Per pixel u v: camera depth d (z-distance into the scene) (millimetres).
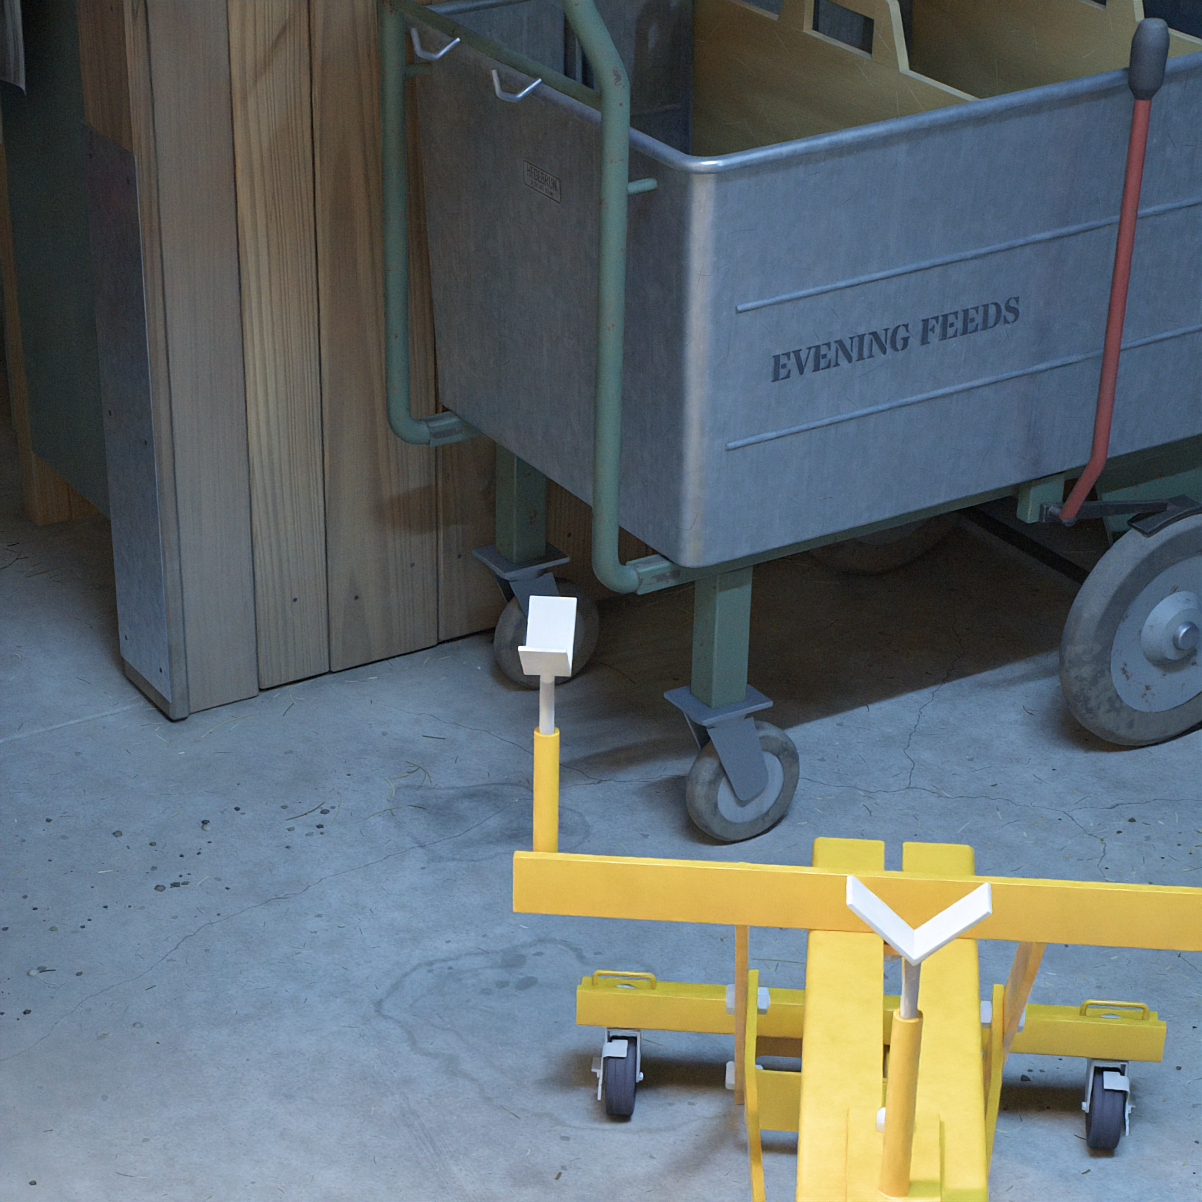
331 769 3243
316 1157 2660
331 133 3107
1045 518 3022
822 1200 1803
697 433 2769
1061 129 2785
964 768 3206
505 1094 2732
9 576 3662
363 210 3165
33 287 3566
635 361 2809
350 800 3186
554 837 2064
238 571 3295
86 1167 2657
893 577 3592
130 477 3241
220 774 3240
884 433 2870
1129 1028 2570
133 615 3344
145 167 3013
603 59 2584
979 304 2844
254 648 3351
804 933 2944
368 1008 2855
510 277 2975
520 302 2972
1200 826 3093
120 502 3287
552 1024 2824
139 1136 2694
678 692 3011
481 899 3013
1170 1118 2677
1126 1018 2625
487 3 3044
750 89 3090
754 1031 2361
